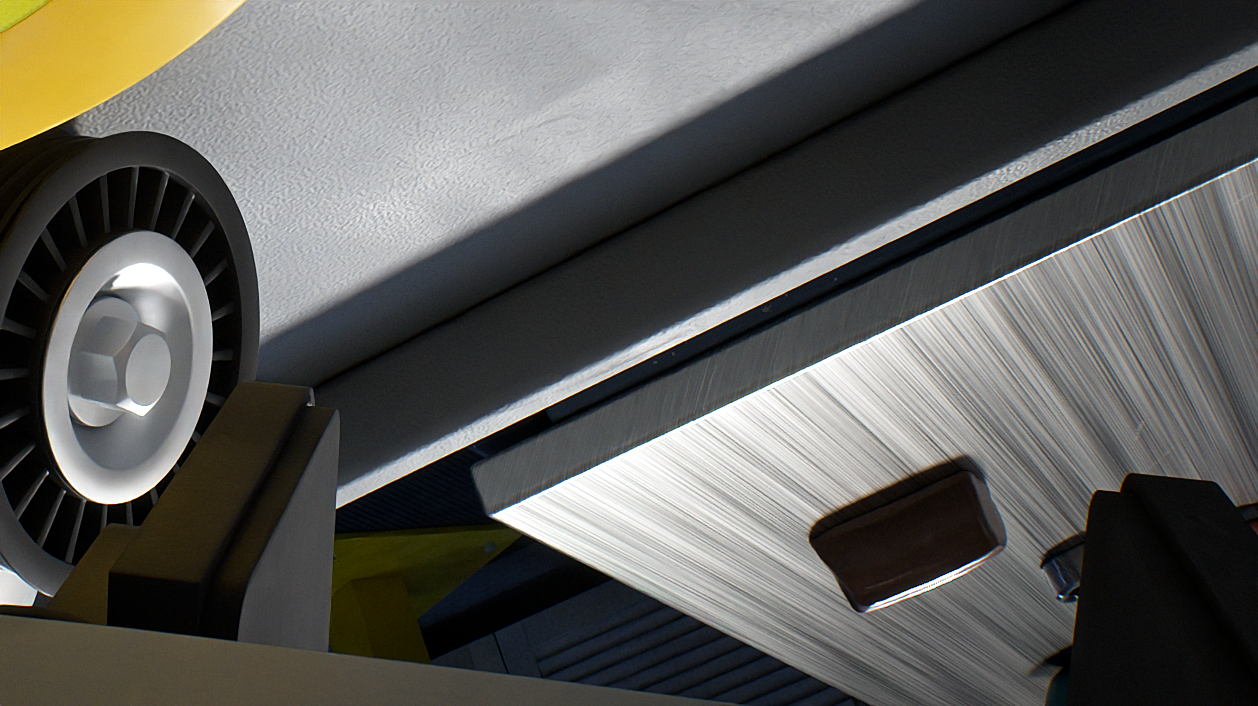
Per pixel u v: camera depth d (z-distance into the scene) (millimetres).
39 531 257
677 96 326
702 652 3251
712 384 407
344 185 322
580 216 353
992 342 415
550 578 3482
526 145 327
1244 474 554
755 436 424
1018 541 550
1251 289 430
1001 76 336
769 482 452
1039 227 385
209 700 71
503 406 361
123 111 287
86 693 71
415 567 3199
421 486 2948
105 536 139
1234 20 320
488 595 3469
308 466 135
